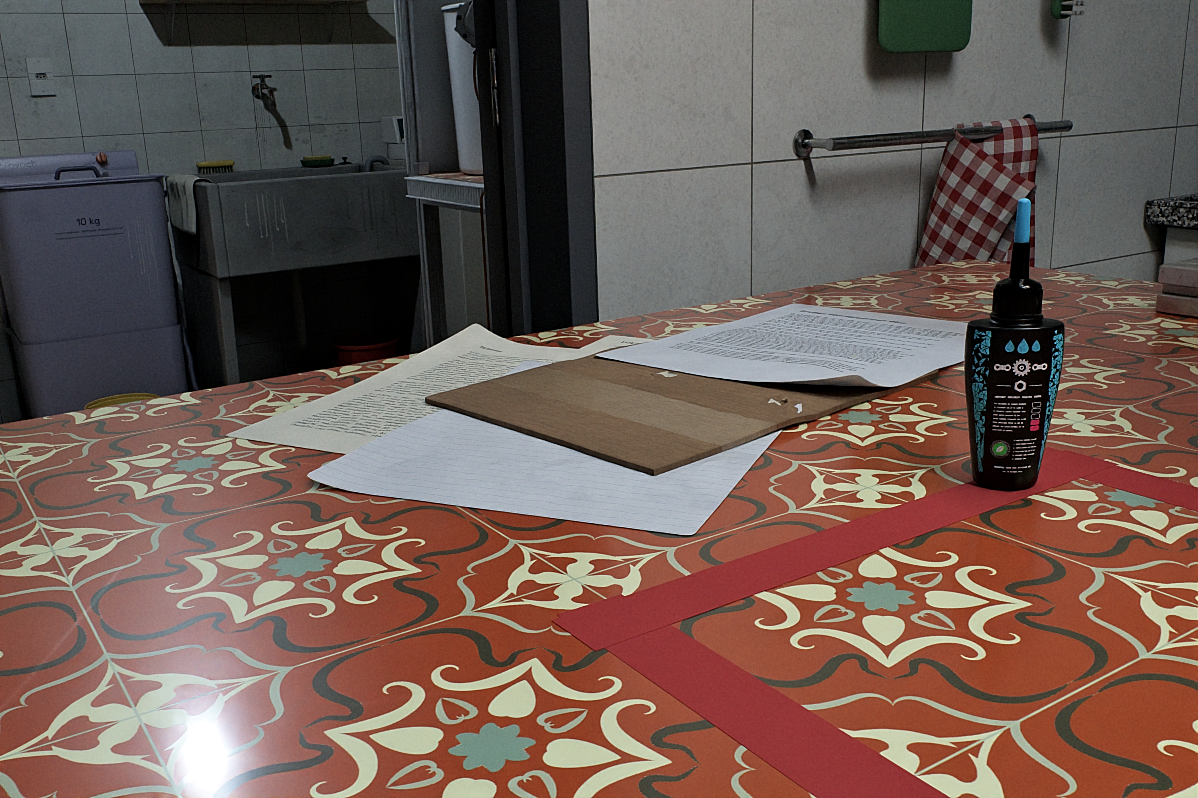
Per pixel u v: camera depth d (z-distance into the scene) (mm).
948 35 1430
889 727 351
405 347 4206
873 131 1460
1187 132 1833
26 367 3400
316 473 591
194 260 3794
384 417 706
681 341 869
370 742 353
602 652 404
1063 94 1646
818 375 747
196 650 417
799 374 751
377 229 3804
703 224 1344
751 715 360
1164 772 323
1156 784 318
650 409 685
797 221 1423
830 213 1450
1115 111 1720
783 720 356
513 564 482
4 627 441
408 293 4088
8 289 3411
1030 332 520
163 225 3500
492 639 417
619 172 1265
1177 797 312
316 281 4347
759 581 456
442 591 458
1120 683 371
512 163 1307
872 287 1086
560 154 1235
